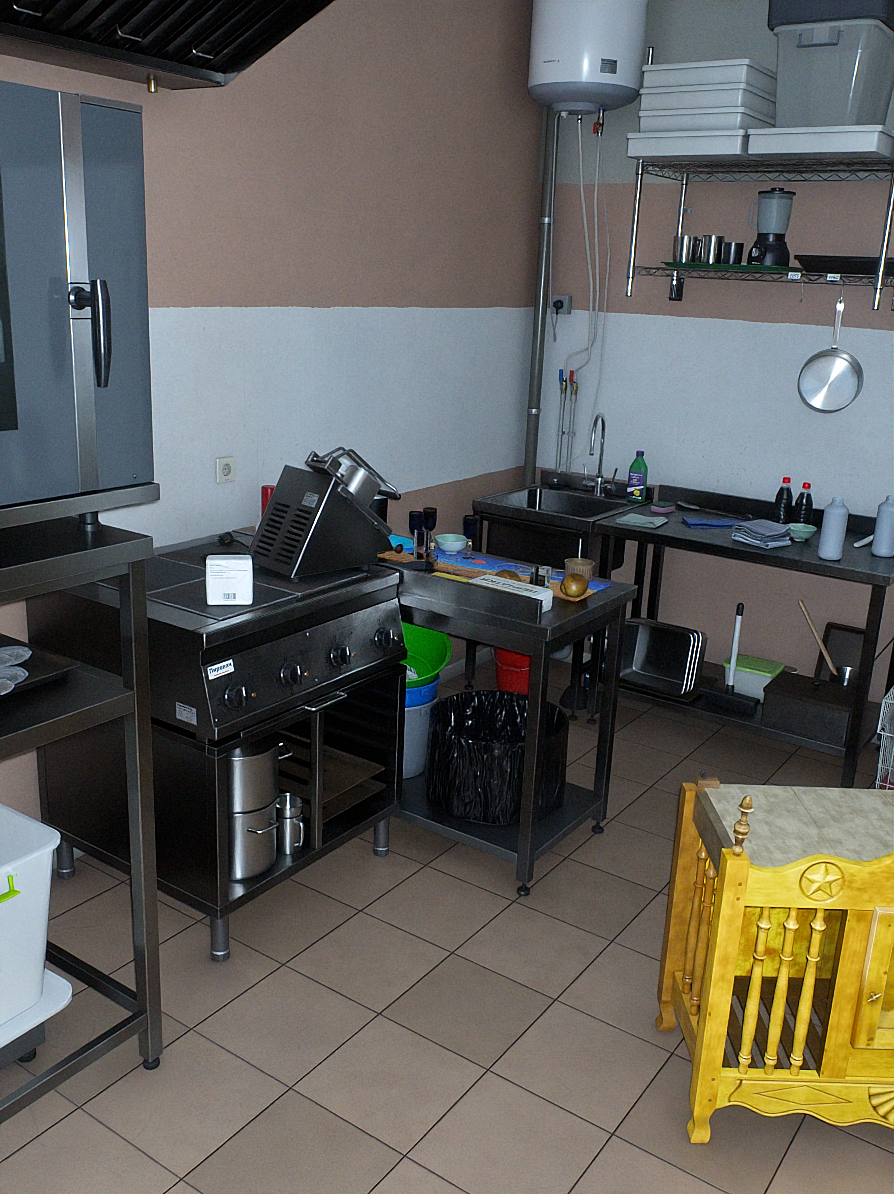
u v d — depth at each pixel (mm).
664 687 4456
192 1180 2239
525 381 5106
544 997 2858
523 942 3090
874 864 2206
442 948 3045
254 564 3219
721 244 4150
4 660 2239
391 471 4383
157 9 2626
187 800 2831
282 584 3076
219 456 3589
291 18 2846
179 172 3227
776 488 4586
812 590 4590
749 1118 2476
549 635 3044
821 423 4423
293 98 3543
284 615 2885
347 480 3193
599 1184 2276
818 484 4482
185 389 3412
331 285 3871
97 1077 2507
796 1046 2325
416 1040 2676
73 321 1960
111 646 2872
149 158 3130
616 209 4729
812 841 2342
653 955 3058
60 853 3269
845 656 4529
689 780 4144
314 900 3246
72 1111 2405
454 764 3402
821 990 2707
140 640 2241
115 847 3063
